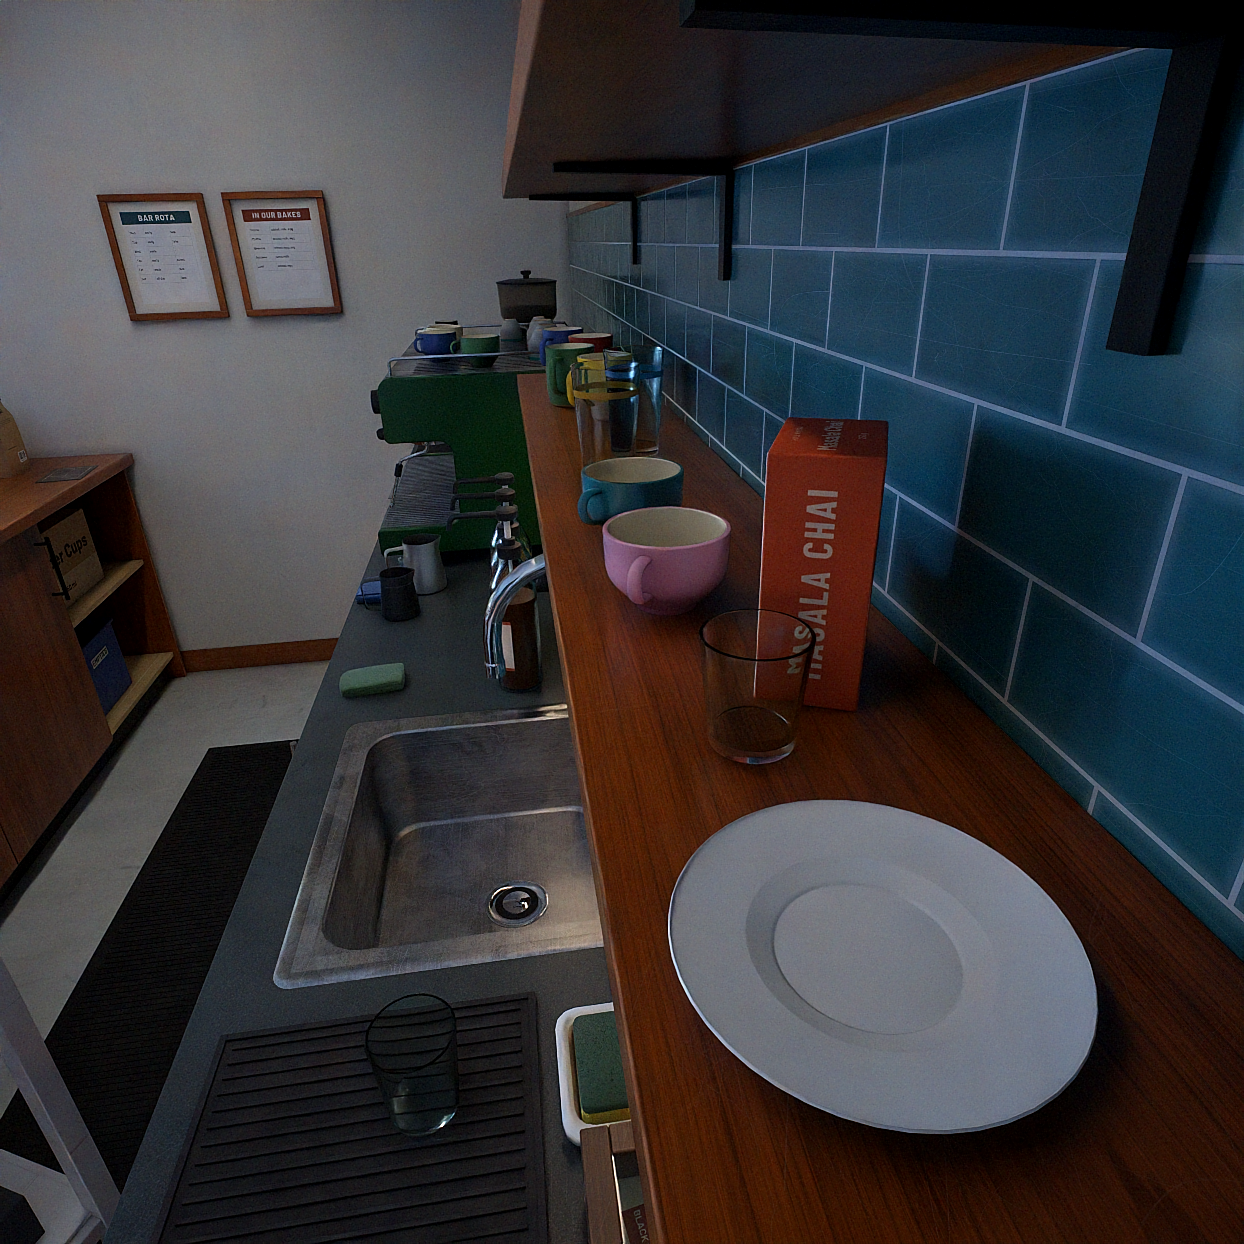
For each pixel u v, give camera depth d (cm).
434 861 122.0
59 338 272.8
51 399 280.4
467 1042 74.8
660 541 63.1
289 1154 66.3
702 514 61.0
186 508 302.7
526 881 117.6
